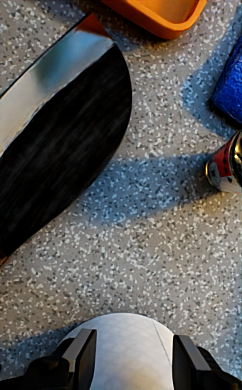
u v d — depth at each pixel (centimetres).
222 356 19.7
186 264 19.6
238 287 19.9
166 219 19.5
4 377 18.5
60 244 18.9
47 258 18.8
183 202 19.7
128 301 19.2
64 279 18.9
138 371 12.1
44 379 6.1
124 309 19.2
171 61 19.8
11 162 17.8
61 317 18.8
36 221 17.3
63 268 18.9
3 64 18.8
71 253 19.0
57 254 18.9
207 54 20.0
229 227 19.9
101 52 18.7
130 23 19.6
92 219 19.1
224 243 19.9
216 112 20.0
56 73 18.6
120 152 19.4
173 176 19.6
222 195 19.9
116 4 18.3
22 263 18.7
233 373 19.8
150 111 19.6
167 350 15.0
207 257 19.7
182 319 19.5
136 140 19.5
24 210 17.4
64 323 18.9
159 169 19.6
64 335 18.8
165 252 19.5
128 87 18.3
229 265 19.9
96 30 19.0
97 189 19.2
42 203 17.5
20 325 18.6
